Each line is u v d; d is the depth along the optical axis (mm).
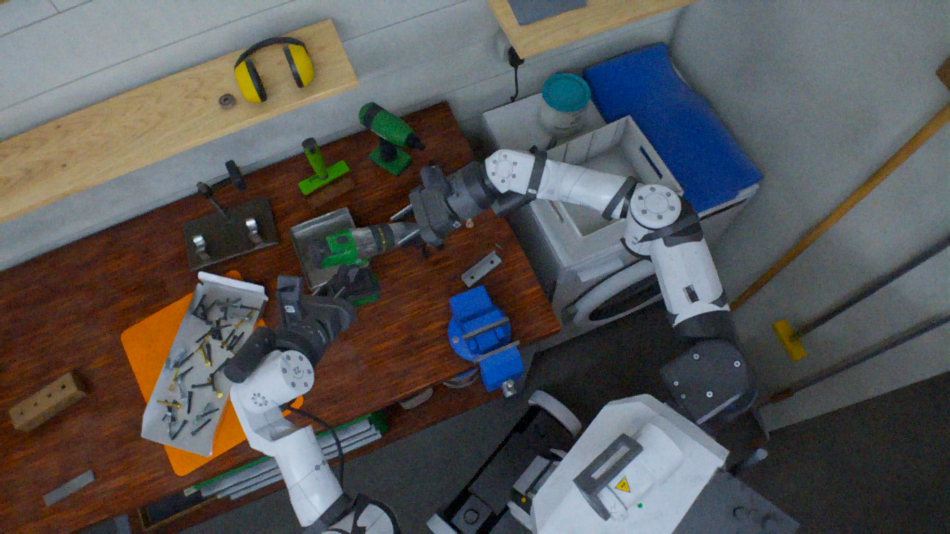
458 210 1081
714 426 902
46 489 1247
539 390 2215
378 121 1302
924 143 1035
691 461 802
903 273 1190
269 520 2062
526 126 1625
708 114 1590
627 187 983
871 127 1206
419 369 1334
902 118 1124
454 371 1331
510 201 1070
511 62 1475
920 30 1012
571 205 1525
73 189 1064
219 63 1157
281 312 905
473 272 1409
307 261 1432
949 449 2097
